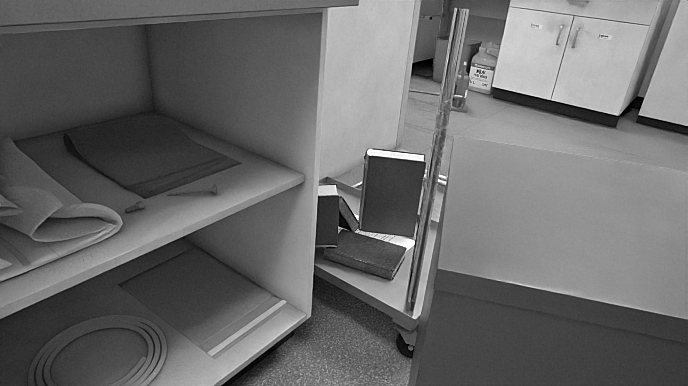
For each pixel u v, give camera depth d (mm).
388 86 2094
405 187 1319
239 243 1165
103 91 1092
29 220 648
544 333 462
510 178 661
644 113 2991
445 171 2140
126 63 1113
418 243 996
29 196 668
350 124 1957
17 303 571
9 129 966
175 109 1150
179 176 883
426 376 521
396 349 1158
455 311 476
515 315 461
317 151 913
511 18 3042
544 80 3039
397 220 1367
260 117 972
